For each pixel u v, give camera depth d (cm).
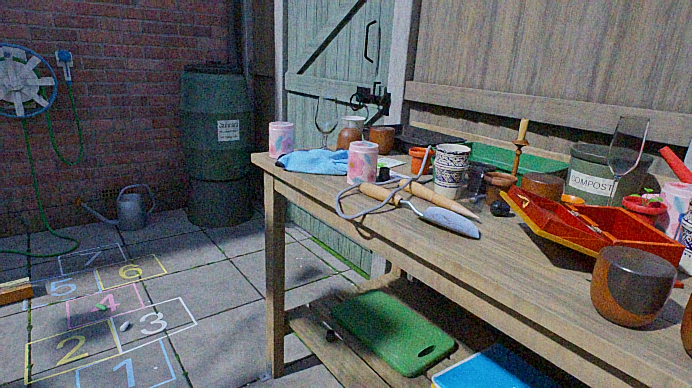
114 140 259.2
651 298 47.6
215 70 240.6
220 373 149.7
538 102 123.8
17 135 229.8
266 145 292.3
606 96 112.5
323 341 133.8
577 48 116.4
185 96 245.6
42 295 189.1
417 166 111.3
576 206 75.0
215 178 259.5
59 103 236.6
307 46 221.8
